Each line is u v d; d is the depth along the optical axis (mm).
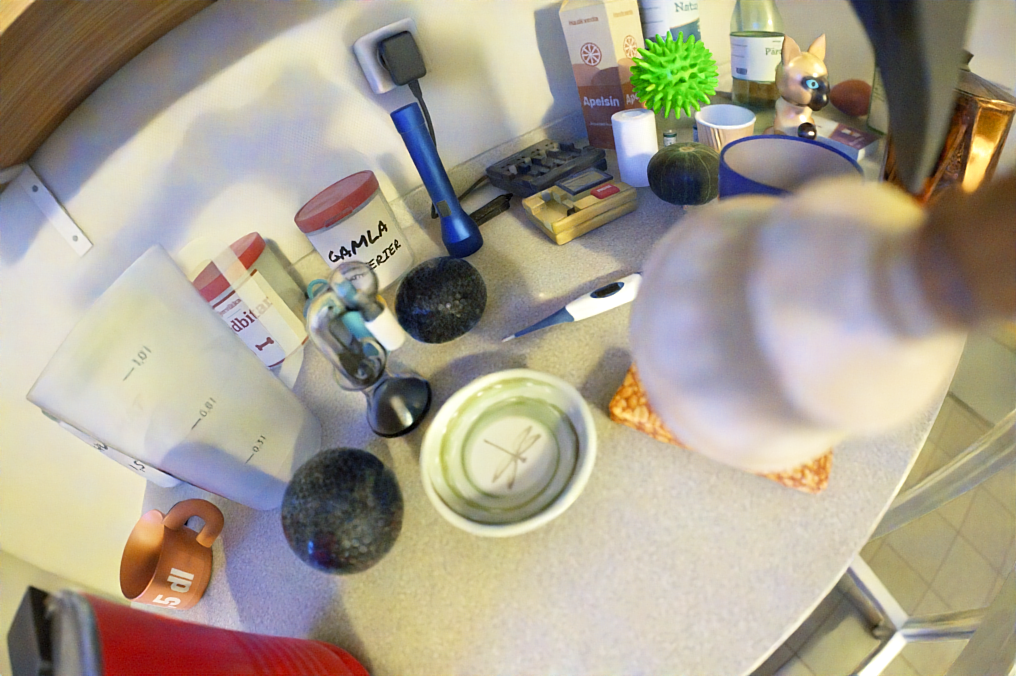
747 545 131
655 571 139
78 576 410
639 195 343
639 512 160
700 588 127
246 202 345
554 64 425
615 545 153
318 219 292
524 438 197
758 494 144
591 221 315
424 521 189
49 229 215
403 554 178
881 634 446
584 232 320
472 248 353
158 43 199
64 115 169
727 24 495
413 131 269
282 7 246
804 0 357
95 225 250
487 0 337
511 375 212
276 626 161
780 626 103
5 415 239
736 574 125
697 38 341
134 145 240
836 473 133
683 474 164
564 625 135
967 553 451
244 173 327
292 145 339
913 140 52
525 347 254
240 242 303
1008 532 398
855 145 278
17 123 112
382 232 332
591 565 150
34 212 195
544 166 412
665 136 327
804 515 129
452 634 143
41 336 251
